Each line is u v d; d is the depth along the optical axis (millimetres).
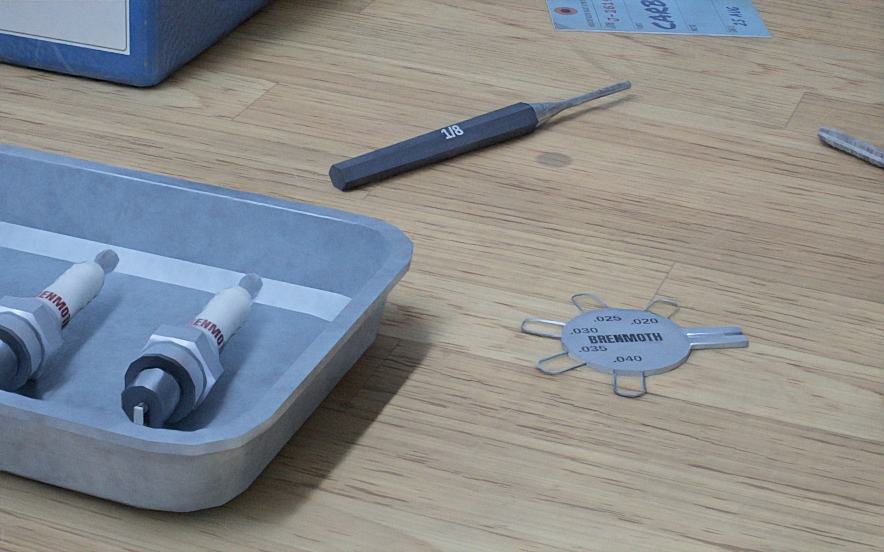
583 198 693
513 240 662
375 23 837
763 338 610
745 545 512
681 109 769
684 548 510
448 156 716
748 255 660
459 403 569
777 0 888
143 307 604
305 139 727
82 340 584
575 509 524
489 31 834
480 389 576
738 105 775
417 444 549
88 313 599
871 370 595
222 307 571
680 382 584
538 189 698
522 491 530
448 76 788
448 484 532
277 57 798
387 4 858
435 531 512
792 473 543
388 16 845
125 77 759
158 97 757
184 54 774
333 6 853
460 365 588
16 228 637
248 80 775
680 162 724
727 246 665
